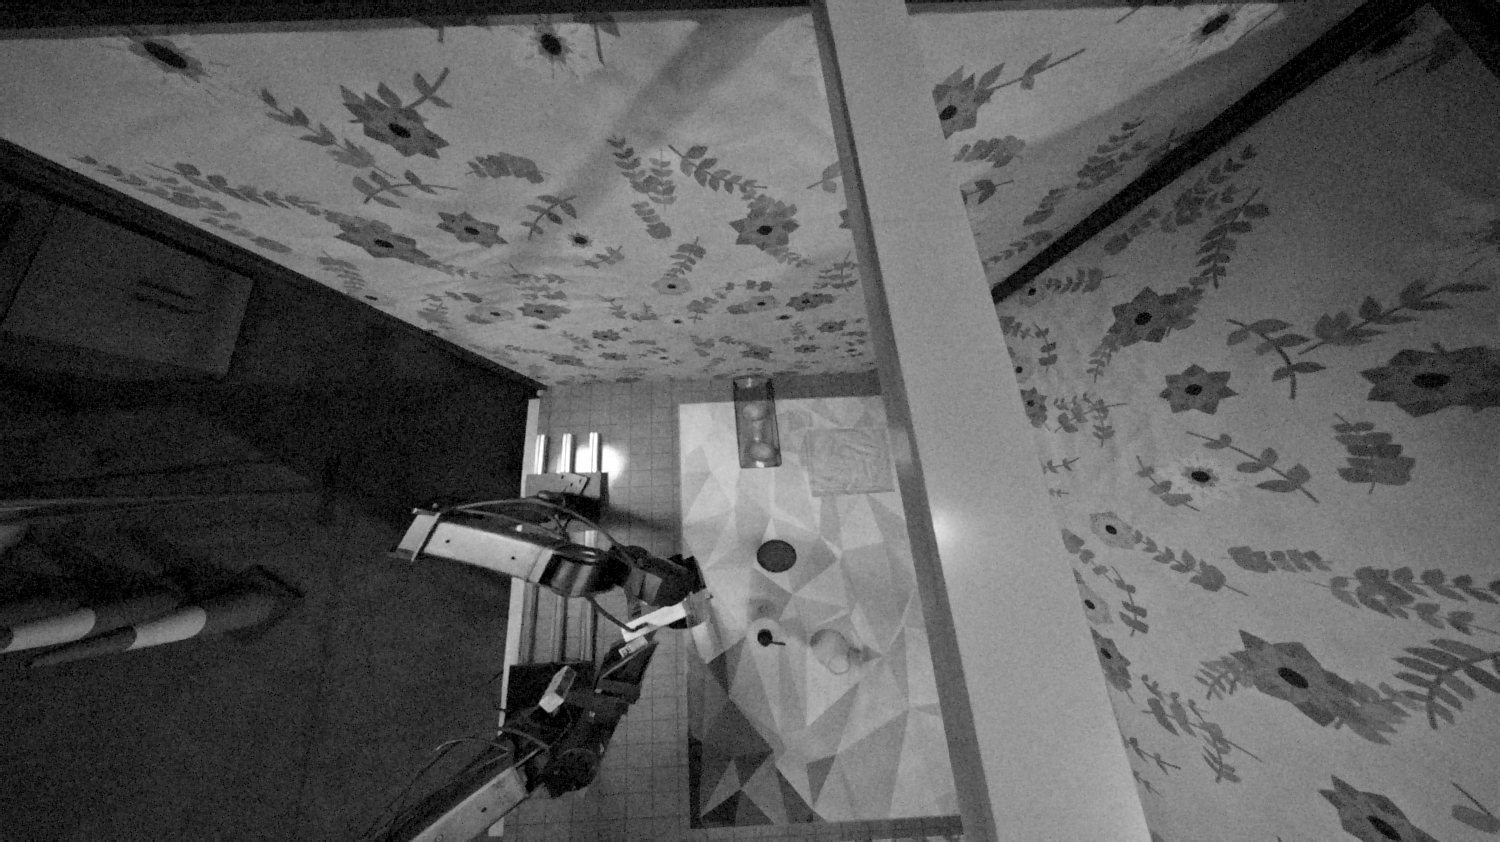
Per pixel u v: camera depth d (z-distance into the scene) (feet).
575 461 3.210
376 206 1.188
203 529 5.341
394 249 1.401
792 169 1.116
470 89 0.853
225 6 0.656
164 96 0.839
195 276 5.513
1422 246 0.753
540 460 3.146
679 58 0.809
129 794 4.489
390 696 4.770
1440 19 0.717
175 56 0.765
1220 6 0.759
